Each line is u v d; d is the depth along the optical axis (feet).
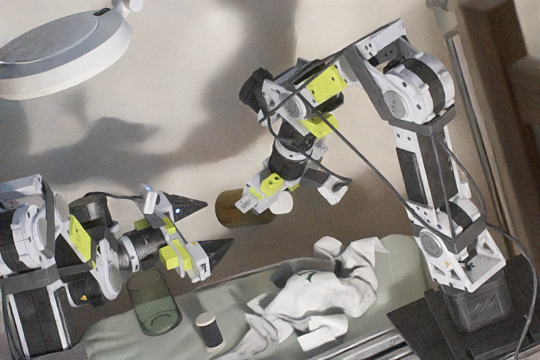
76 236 7.185
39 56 6.641
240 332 8.185
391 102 6.692
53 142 9.548
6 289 6.843
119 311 10.100
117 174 9.650
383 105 6.745
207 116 9.476
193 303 8.619
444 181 6.978
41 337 6.859
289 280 7.843
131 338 8.508
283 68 9.336
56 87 6.572
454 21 8.123
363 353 7.408
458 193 7.066
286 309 7.821
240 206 7.708
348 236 9.860
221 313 8.438
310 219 9.803
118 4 6.984
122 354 8.383
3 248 6.719
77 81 6.589
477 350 7.002
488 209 9.779
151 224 7.796
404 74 6.619
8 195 6.980
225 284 8.697
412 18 9.197
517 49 3.182
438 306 7.425
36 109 9.447
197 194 9.717
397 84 6.648
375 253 8.467
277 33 9.234
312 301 7.802
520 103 3.195
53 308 6.823
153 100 9.425
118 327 8.663
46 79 6.554
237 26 9.213
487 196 9.737
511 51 3.175
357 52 6.743
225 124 9.501
